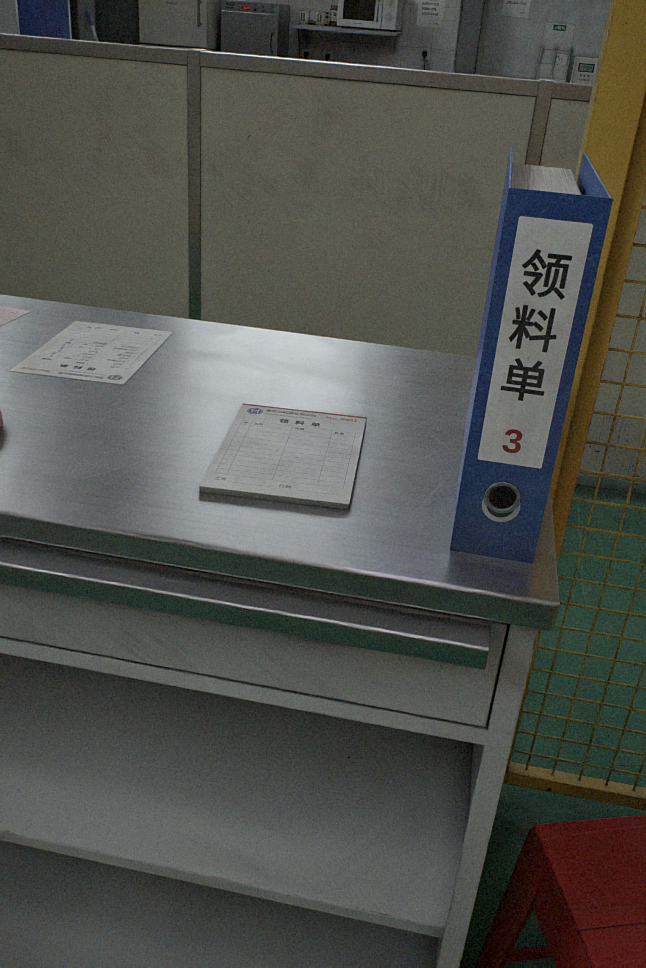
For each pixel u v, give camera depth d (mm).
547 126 2510
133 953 1298
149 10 6642
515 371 697
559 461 1314
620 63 1058
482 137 2556
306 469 889
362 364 1192
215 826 1102
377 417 1036
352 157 2652
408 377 1161
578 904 1040
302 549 769
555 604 724
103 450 910
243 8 6696
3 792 1125
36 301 1334
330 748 1233
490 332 686
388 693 828
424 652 755
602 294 1203
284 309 2918
